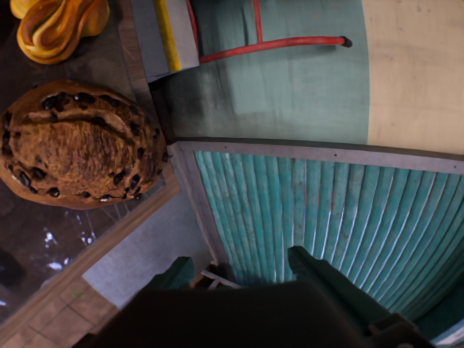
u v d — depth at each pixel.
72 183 0.159
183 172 1.409
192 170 1.425
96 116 0.179
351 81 0.701
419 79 0.528
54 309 0.632
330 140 0.876
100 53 0.224
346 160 0.803
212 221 1.618
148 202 0.335
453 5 0.280
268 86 0.912
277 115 0.962
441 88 0.481
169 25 0.506
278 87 0.889
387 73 0.599
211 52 0.968
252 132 1.086
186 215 1.477
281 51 0.794
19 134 0.113
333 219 1.003
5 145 0.105
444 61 0.425
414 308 0.916
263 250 1.473
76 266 0.213
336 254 1.106
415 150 0.645
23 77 0.138
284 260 1.402
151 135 0.245
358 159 0.770
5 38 0.100
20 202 0.150
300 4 0.641
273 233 1.317
